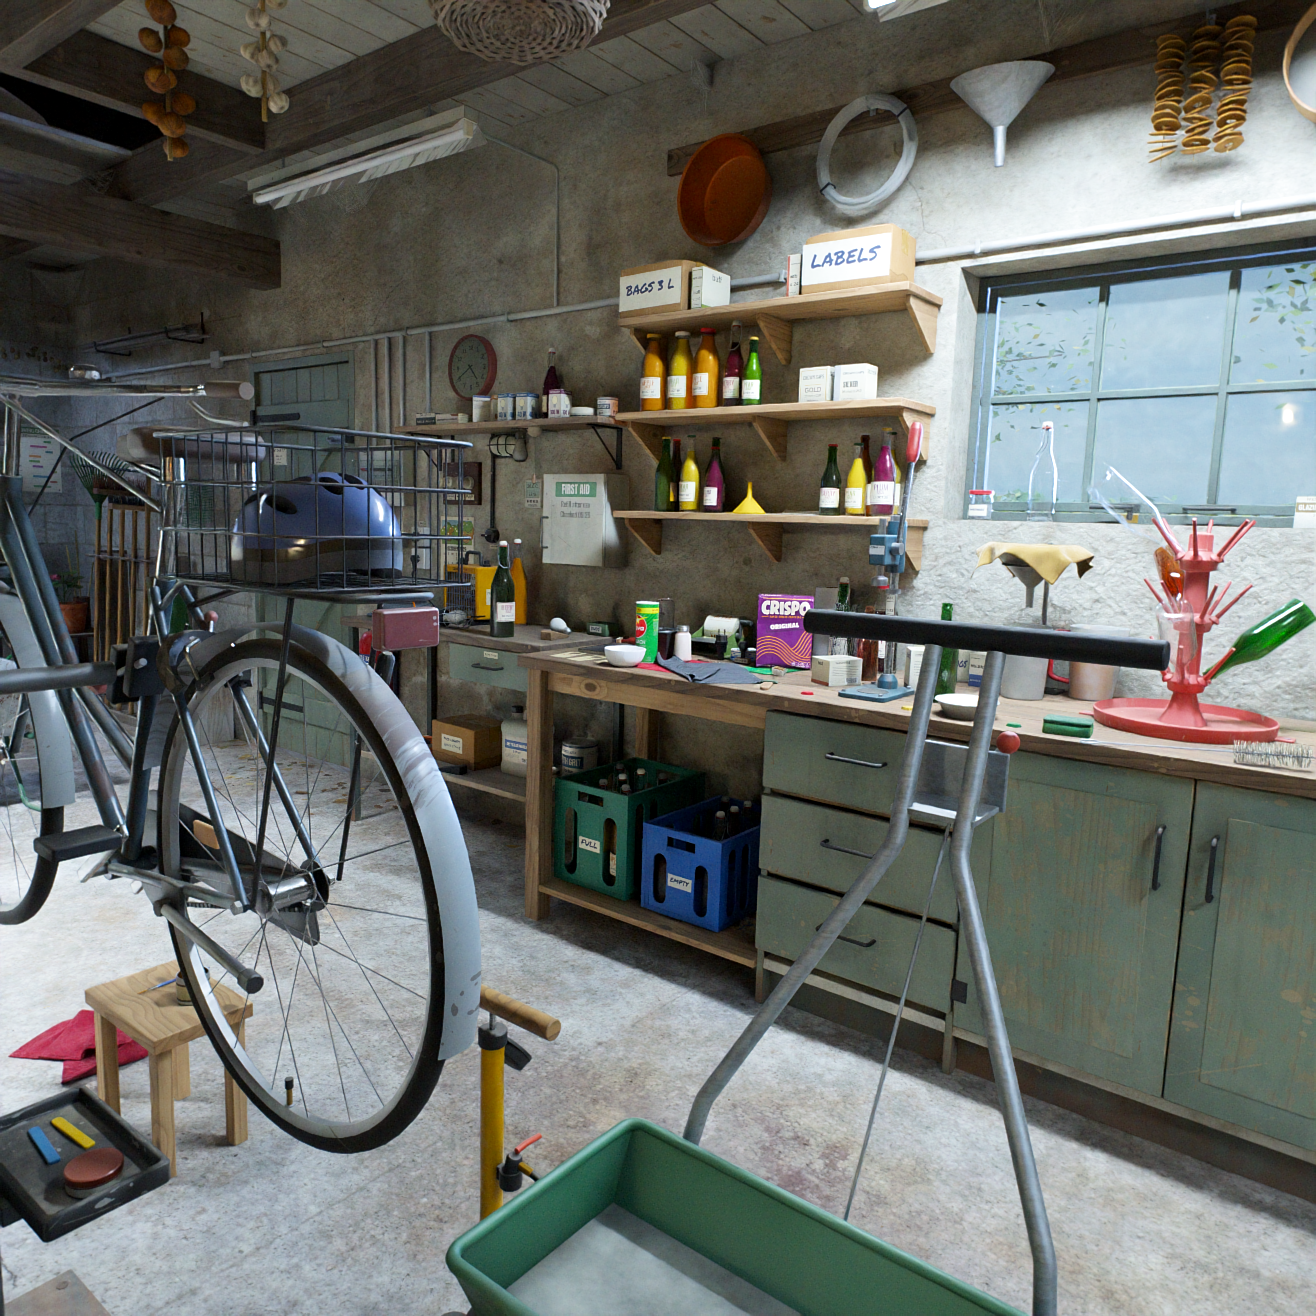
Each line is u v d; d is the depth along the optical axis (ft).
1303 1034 5.992
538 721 9.898
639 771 10.439
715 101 10.405
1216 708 7.557
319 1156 6.381
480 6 5.522
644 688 9.128
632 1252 2.807
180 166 12.905
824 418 9.859
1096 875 6.663
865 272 8.741
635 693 9.201
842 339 9.745
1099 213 8.208
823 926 3.015
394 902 10.558
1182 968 6.388
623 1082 7.322
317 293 15.066
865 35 9.324
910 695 8.182
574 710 12.470
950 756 3.101
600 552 11.365
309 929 4.471
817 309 9.387
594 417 10.975
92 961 8.992
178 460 4.166
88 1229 5.680
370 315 14.314
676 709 8.916
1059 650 2.811
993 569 9.018
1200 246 8.105
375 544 3.616
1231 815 6.136
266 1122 6.717
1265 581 7.705
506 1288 2.666
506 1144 6.560
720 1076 3.050
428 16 9.573
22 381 5.565
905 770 2.999
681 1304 2.626
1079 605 8.581
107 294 19.348
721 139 9.897
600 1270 2.736
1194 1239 5.870
